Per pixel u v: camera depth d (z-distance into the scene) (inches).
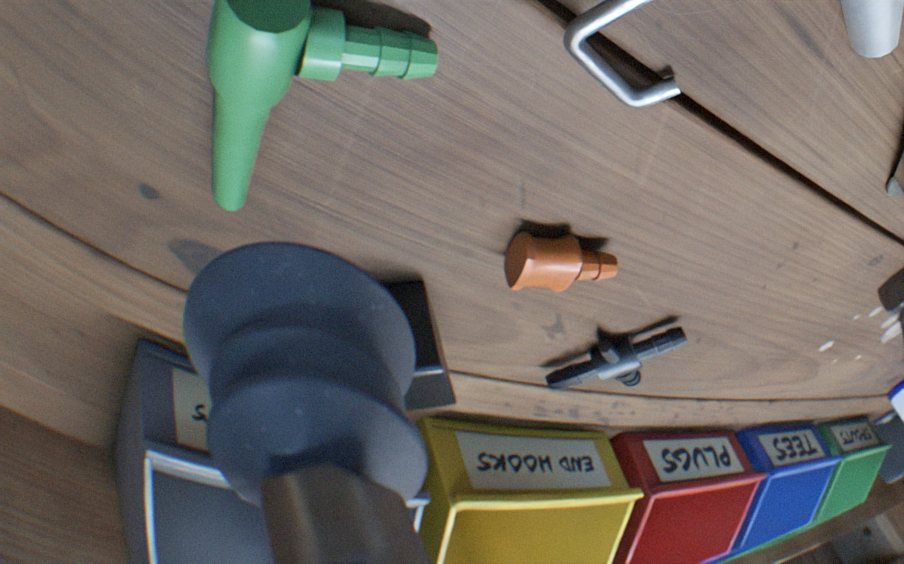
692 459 12.54
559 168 5.67
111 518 3.02
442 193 5.11
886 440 24.26
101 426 3.71
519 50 4.63
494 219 5.67
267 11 2.73
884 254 10.85
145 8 2.55
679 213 7.06
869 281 11.44
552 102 5.13
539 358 7.88
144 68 2.73
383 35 3.64
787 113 6.77
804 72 6.46
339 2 3.55
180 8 2.75
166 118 3.04
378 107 4.22
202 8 2.88
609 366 8.07
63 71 2.16
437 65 4.31
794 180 7.82
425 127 4.58
